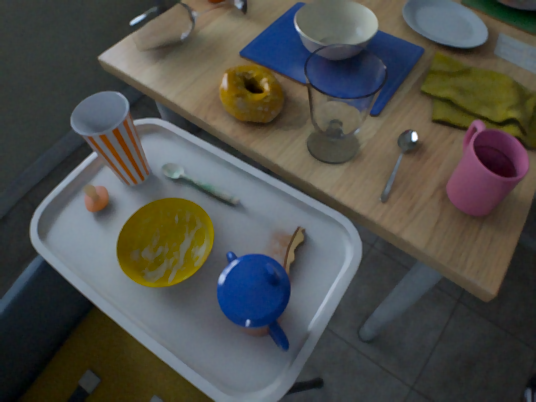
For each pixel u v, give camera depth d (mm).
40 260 503
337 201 515
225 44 704
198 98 628
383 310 850
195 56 688
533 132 558
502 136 448
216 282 469
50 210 532
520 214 488
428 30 701
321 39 681
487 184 426
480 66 654
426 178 525
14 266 1276
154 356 594
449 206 499
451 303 1160
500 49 682
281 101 581
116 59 694
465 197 469
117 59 694
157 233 497
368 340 1091
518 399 983
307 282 465
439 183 519
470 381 1024
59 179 1478
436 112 582
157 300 459
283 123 591
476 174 430
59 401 551
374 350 1096
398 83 622
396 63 650
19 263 1282
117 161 490
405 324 1133
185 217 500
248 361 418
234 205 529
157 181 556
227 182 550
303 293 457
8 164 1315
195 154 581
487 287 437
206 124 606
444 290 1184
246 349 425
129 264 455
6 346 489
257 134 580
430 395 1015
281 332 367
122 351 599
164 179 557
